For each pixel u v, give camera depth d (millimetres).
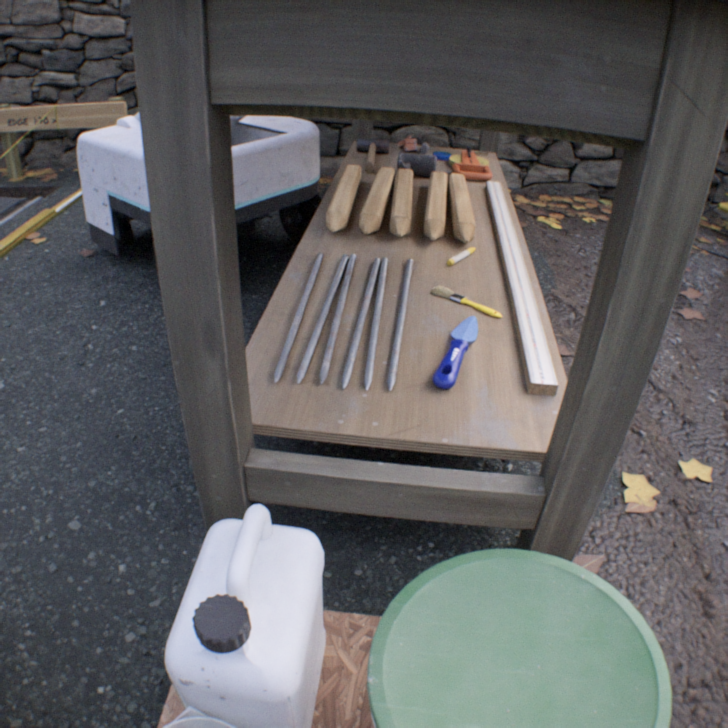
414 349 972
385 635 492
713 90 437
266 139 1388
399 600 523
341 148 2371
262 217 1495
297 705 514
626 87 458
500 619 510
